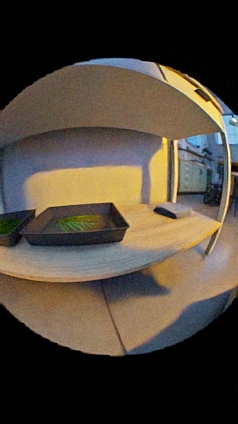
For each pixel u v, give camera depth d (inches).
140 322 6.89
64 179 21.50
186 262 16.35
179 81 3.78
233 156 70.58
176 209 18.62
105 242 11.48
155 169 26.96
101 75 3.81
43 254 8.87
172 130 16.70
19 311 3.99
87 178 22.97
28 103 4.40
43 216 15.59
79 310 8.55
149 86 5.30
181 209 18.53
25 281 10.33
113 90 6.64
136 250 10.45
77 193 23.29
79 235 10.24
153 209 22.68
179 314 6.52
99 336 4.81
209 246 16.20
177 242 11.00
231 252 13.35
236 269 8.09
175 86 4.21
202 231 12.38
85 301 10.27
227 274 8.70
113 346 3.34
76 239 10.44
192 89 4.39
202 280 10.77
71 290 11.83
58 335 3.44
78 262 8.62
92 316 7.90
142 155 24.81
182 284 11.66
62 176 21.16
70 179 21.91
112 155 22.91
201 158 112.77
